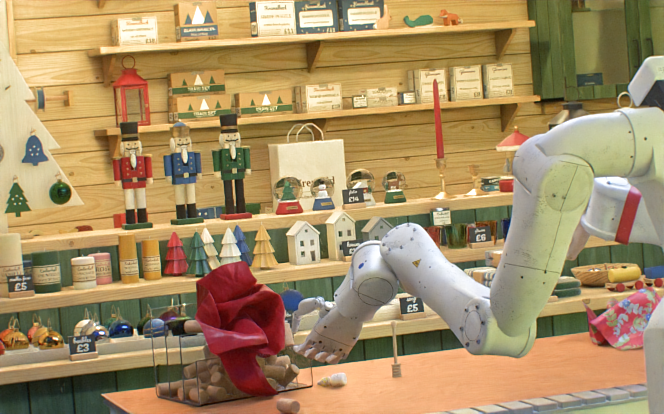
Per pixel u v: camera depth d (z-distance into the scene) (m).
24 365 3.877
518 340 2.688
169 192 6.380
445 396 3.204
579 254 4.671
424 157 6.721
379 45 6.646
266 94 6.340
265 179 6.504
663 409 2.638
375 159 6.652
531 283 2.615
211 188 6.434
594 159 2.586
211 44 6.192
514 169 2.651
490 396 3.165
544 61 6.753
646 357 2.678
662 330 2.619
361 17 6.554
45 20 6.208
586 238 3.180
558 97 6.670
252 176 6.486
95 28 6.271
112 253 4.440
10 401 3.855
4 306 4.149
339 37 6.356
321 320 3.040
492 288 2.662
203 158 6.420
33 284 4.269
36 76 6.202
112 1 6.290
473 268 4.461
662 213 2.646
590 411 3.087
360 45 6.620
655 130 2.608
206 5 6.249
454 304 2.757
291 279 4.394
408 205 4.714
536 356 3.603
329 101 6.440
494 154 6.822
